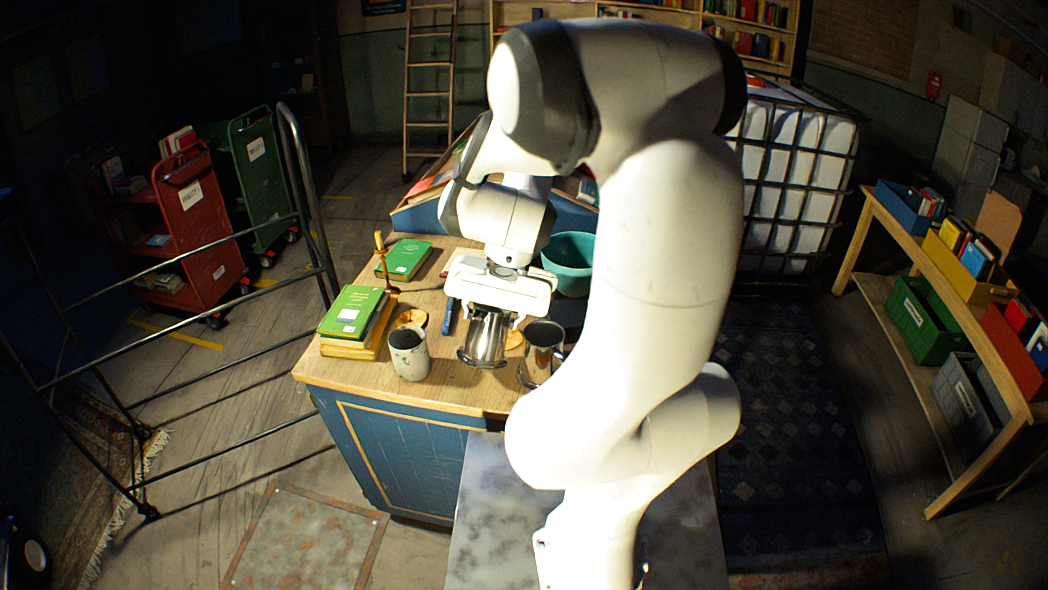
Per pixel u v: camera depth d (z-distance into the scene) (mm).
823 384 1887
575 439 374
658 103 287
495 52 303
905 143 3481
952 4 2379
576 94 270
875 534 1199
